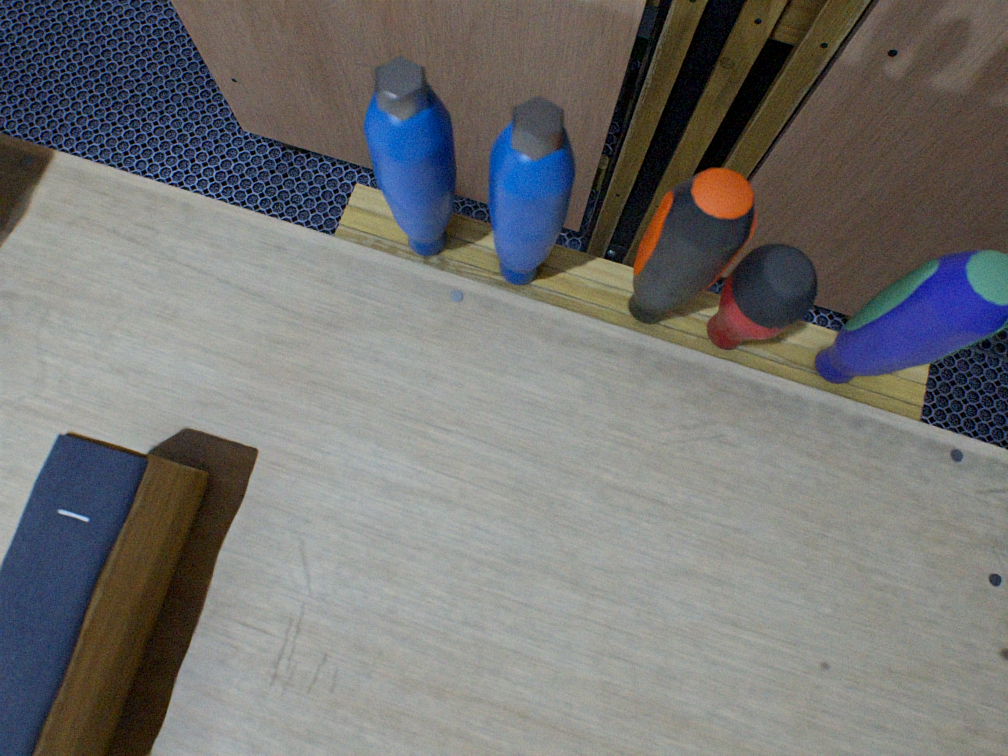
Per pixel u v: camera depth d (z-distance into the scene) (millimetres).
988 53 645
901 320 250
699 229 232
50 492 241
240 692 286
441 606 295
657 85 835
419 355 324
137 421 315
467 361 323
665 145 960
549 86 900
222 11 971
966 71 672
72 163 349
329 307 330
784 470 311
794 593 298
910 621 295
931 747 282
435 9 834
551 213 256
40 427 314
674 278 263
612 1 737
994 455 313
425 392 319
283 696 286
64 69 1451
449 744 282
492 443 314
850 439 315
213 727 283
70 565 234
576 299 336
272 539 302
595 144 985
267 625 293
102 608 245
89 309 329
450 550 301
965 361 1297
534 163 230
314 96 1105
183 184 1393
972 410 1275
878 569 300
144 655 290
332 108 1122
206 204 343
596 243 1266
